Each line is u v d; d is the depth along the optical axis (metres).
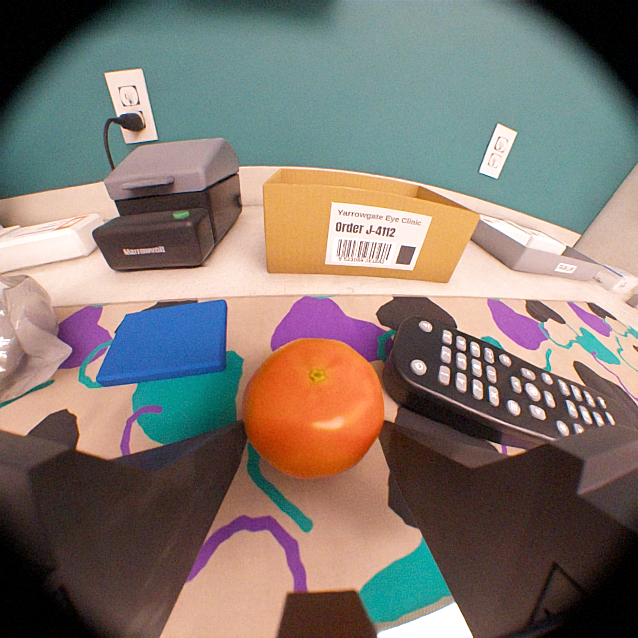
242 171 0.352
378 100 0.299
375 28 0.216
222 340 0.132
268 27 0.206
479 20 0.201
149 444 0.089
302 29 0.213
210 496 0.055
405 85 0.280
